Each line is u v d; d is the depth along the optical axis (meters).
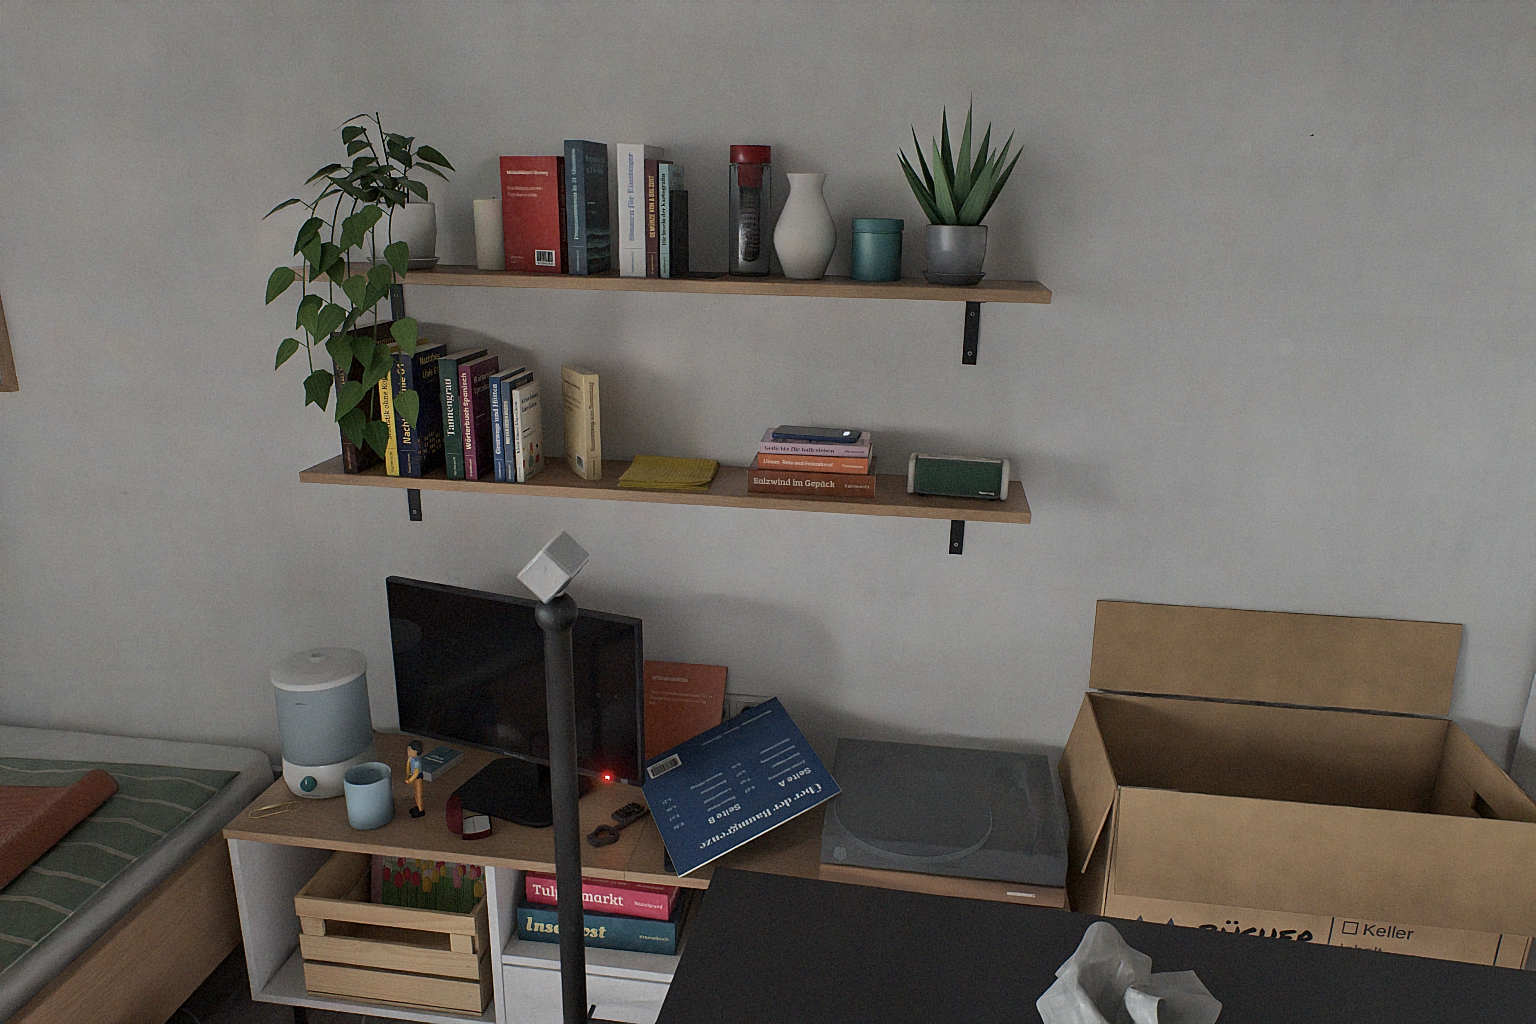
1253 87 1.685
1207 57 1.682
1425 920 1.595
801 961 1.274
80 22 1.924
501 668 1.925
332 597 2.195
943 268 1.682
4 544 2.274
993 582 1.983
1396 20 1.631
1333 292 1.755
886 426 1.927
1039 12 1.698
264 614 2.231
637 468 1.913
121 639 2.301
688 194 1.858
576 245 1.737
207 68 1.915
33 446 2.194
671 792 1.929
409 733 2.265
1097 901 1.753
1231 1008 1.212
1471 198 1.686
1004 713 2.056
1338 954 1.302
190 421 2.125
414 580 1.959
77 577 2.271
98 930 1.752
